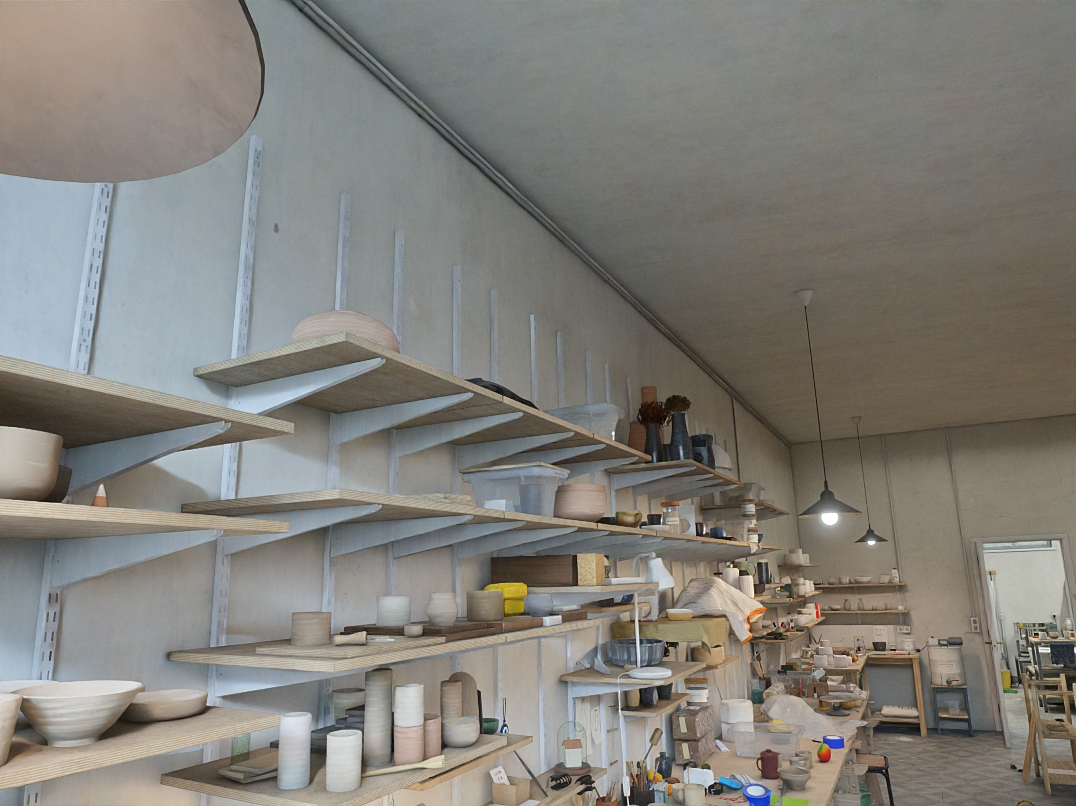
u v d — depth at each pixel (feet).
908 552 27.612
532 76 7.651
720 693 15.934
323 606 5.727
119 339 4.485
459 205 8.482
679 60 7.450
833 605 28.338
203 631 4.748
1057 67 7.576
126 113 1.653
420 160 7.854
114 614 4.227
